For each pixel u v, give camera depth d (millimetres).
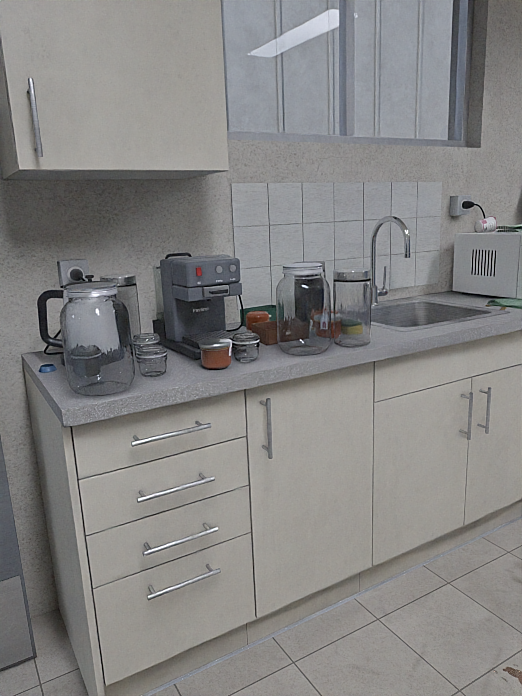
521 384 2058
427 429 1838
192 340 1565
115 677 1411
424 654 1655
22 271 1655
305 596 1699
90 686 1489
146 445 1332
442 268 2557
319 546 1688
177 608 1467
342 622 1797
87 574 1318
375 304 2263
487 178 2595
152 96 1428
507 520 2298
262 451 1511
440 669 1599
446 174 2458
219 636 1640
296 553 1646
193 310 1622
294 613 1778
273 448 1528
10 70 1258
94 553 1317
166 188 1829
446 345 1748
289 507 1598
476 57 2482
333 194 2162
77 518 1279
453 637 1716
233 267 1544
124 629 1397
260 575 1591
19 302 1667
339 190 2172
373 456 1735
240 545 1534
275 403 1503
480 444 2000
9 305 1655
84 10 1311
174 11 1416
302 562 1665
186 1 1426
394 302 2333
